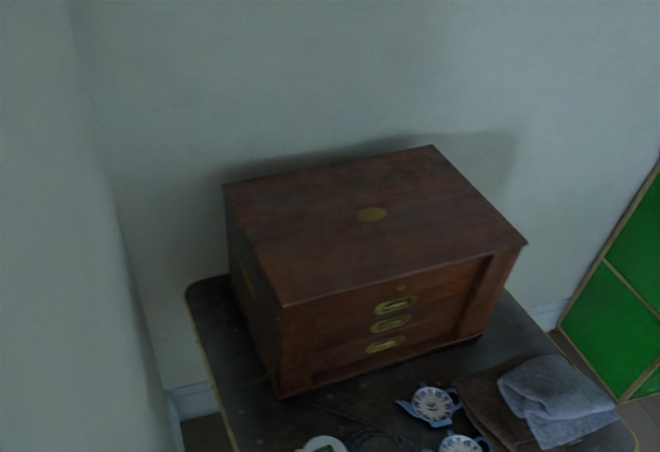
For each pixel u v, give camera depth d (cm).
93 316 47.7
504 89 126.9
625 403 200.4
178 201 121.7
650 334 175.6
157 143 109.8
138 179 114.5
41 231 33.0
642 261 173.0
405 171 116.7
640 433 192.5
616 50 128.7
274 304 95.4
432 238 102.7
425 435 108.1
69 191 48.9
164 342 155.9
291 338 97.5
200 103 106.4
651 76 138.3
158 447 95.8
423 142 131.0
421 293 107.1
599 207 172.9
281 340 97.3
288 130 116.9
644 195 167.6
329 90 112.9
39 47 49.0
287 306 89.7
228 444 180.8
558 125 140.8
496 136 136.9
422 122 126.5
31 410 23.2
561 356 120.6
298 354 102.4
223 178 120.8
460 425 110.0
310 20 101.2
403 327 114.1
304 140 120.0
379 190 111.8
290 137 118.3
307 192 110.0
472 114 129.4
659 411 199.0
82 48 92.8
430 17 108.1
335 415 109.9
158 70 99.4
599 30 123.0
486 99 127.4
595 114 142.0
